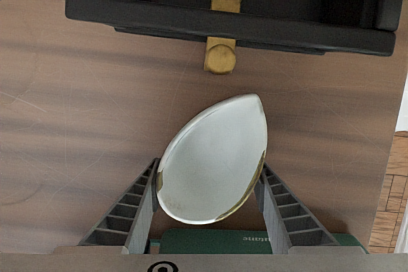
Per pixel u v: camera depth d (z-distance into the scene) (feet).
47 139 0.710
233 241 0.698
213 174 0.688
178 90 0.696
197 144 0.689
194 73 0.690
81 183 0.731
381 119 0.719
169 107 0.703
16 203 0.737
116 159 0.723
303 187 0.745
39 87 0.688
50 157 0.718
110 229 0.486
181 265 0.321
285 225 0.471
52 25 0.665
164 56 0.682
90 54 0.678
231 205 0.605
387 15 0.467
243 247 0.679
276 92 0.702
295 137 0.722
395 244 4.003
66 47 0.674
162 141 0.717
